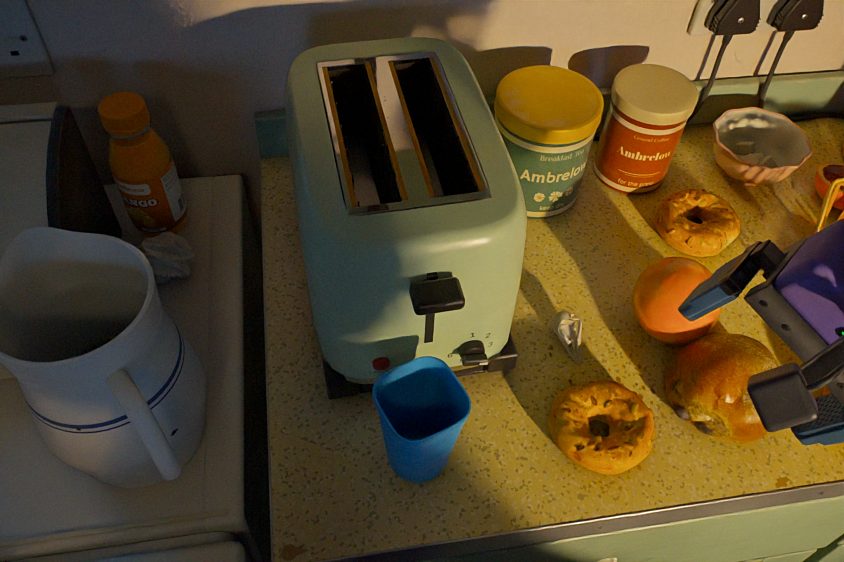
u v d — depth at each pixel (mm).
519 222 535
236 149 849
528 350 688
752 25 792
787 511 650
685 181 846
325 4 728
